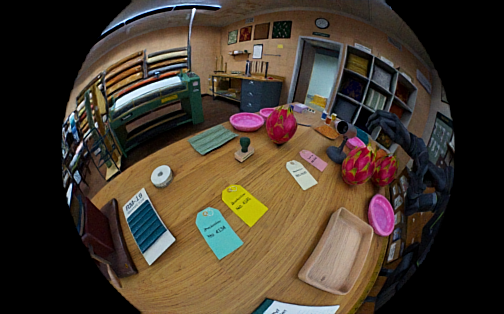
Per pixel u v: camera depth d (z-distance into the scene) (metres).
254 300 0.072
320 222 0.180
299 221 0.183
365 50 0.788
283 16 1.444
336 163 0.318
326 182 0.258
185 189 0.206
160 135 1.822
